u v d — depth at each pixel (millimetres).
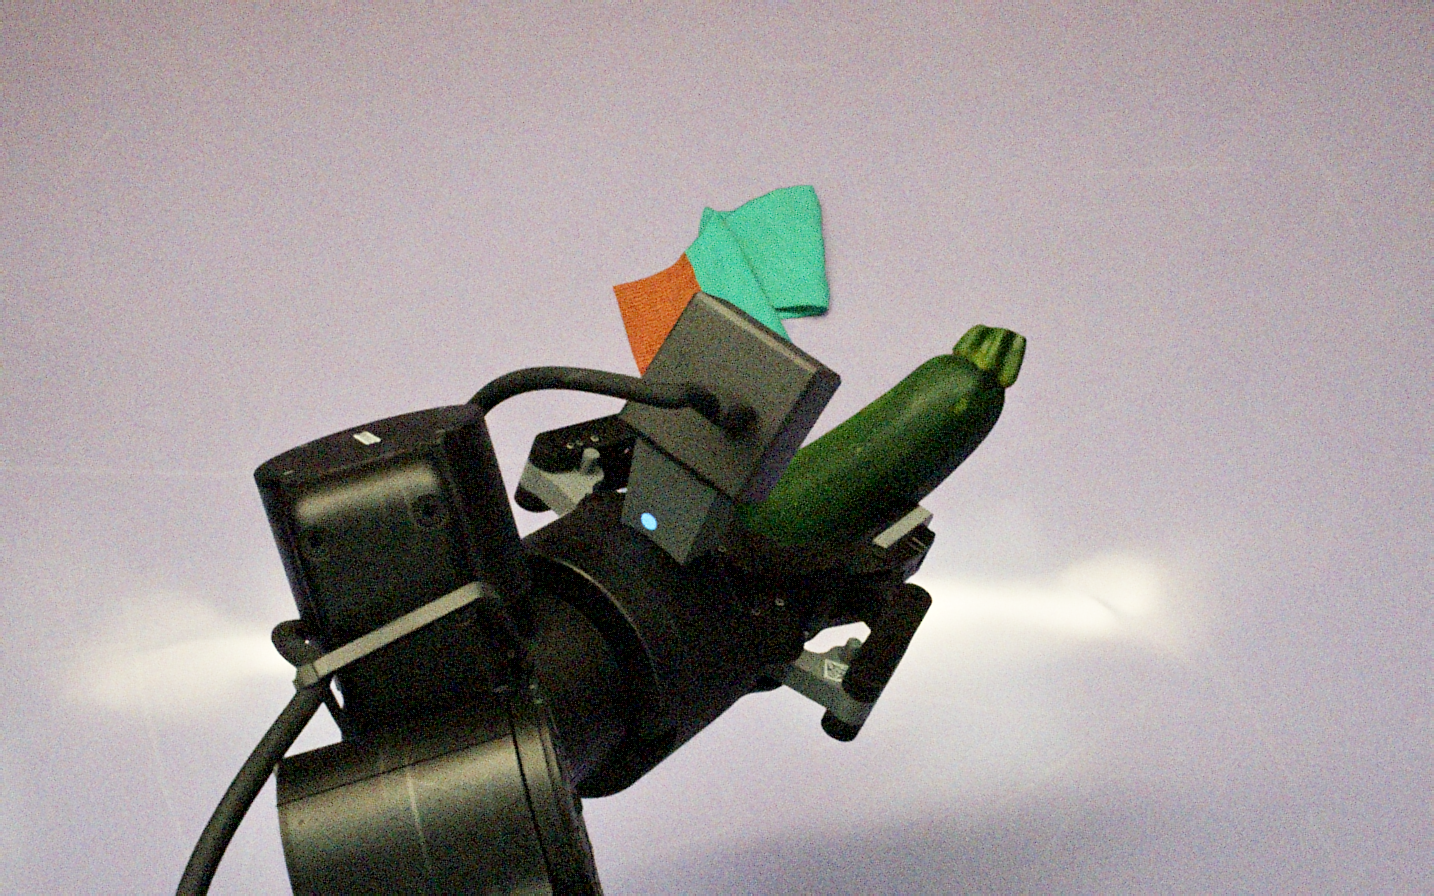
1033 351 914
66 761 837
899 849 820
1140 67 978
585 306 925
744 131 963
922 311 923
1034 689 848
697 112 968
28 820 827
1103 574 869
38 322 922
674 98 971
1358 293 926
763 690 535
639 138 962
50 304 926
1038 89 973
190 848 822
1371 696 846
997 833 823
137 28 989
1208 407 902
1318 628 859
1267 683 849
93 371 912
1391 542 875
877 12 992
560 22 990
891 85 974
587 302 925
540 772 371
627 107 969
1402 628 859
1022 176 952
